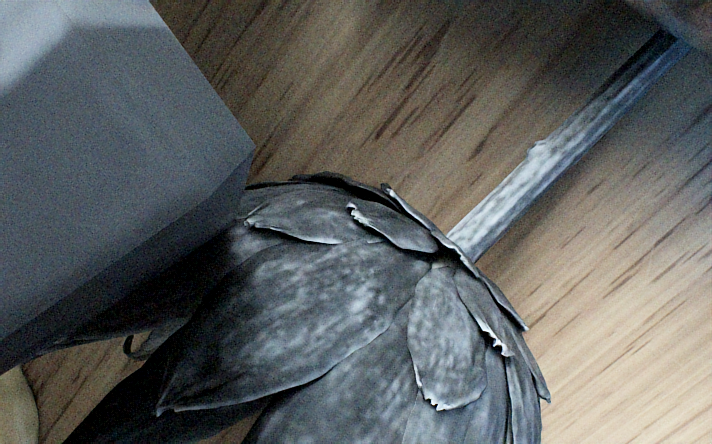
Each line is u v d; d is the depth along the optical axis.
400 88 0.137
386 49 0.135
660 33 0.115
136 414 0.078
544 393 0.105
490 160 0.137
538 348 0.149
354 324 0.083
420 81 0.135
